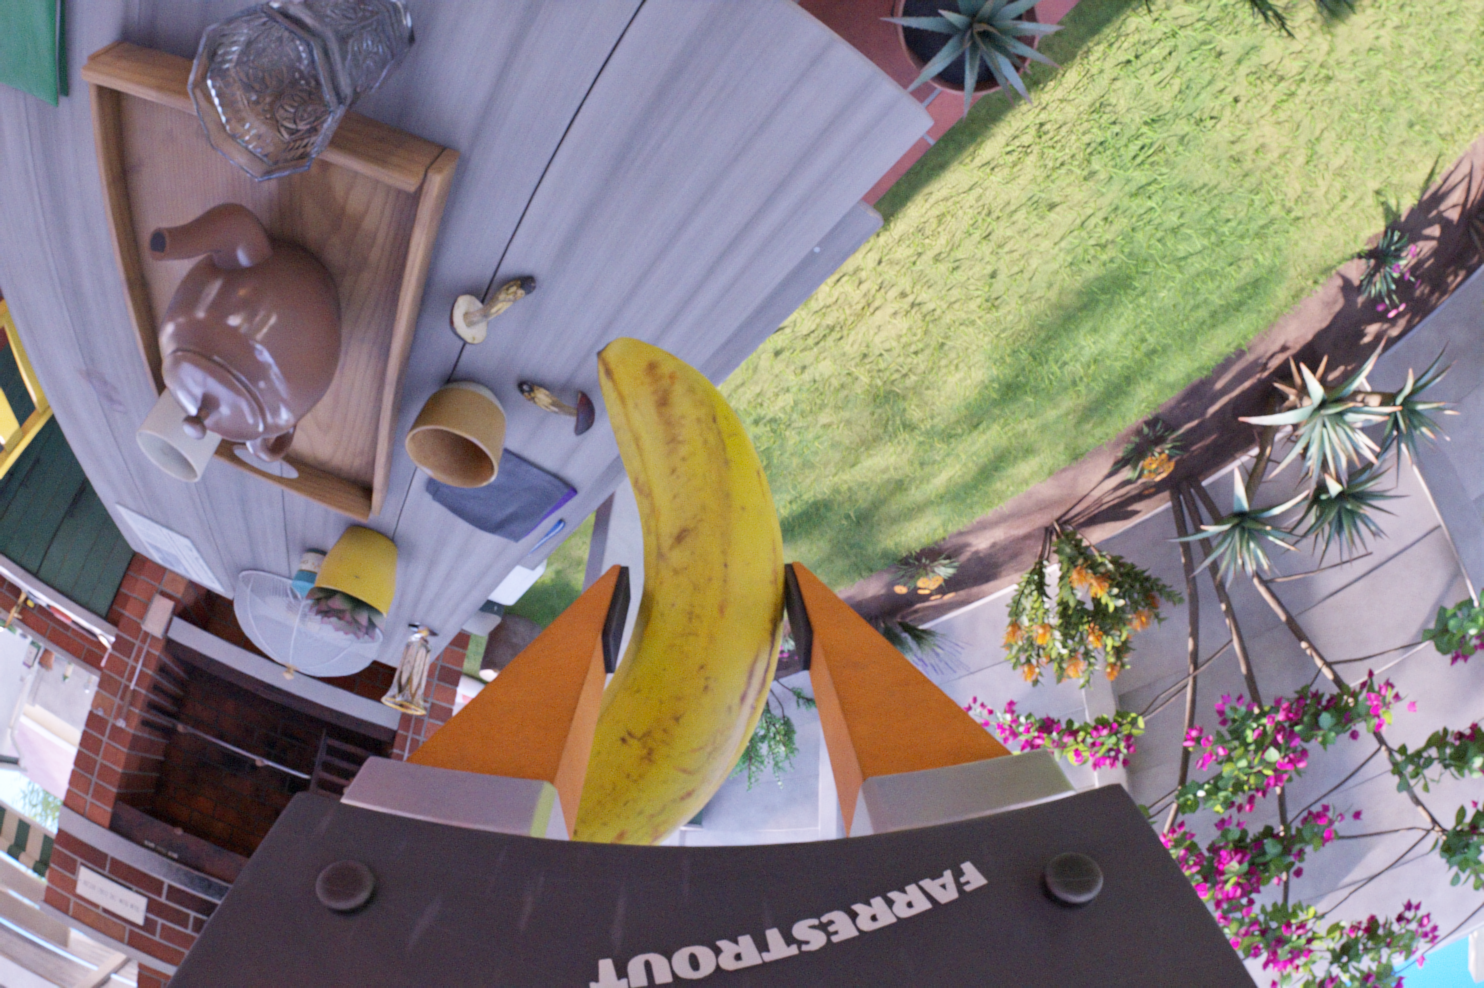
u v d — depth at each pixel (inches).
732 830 124.99
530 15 9.70
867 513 75.94
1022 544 80.04
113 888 39.29
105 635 61.03
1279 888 31.72
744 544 5.01
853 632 4.21
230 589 40.78
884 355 54.70
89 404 21.35
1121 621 56.83
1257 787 37.73
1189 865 36.01
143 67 8.41
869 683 3.55
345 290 15.13
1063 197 39.14
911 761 2.78
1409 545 33.67
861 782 2.73
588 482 22.20
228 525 29.98
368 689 99.46
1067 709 72.90
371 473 22.60
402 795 2.44
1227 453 60.18
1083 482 67.56
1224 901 32.50
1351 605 39.43
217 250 10.46
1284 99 25.93
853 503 73.64
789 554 85.71
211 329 10.83
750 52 10.19
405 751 78.71
